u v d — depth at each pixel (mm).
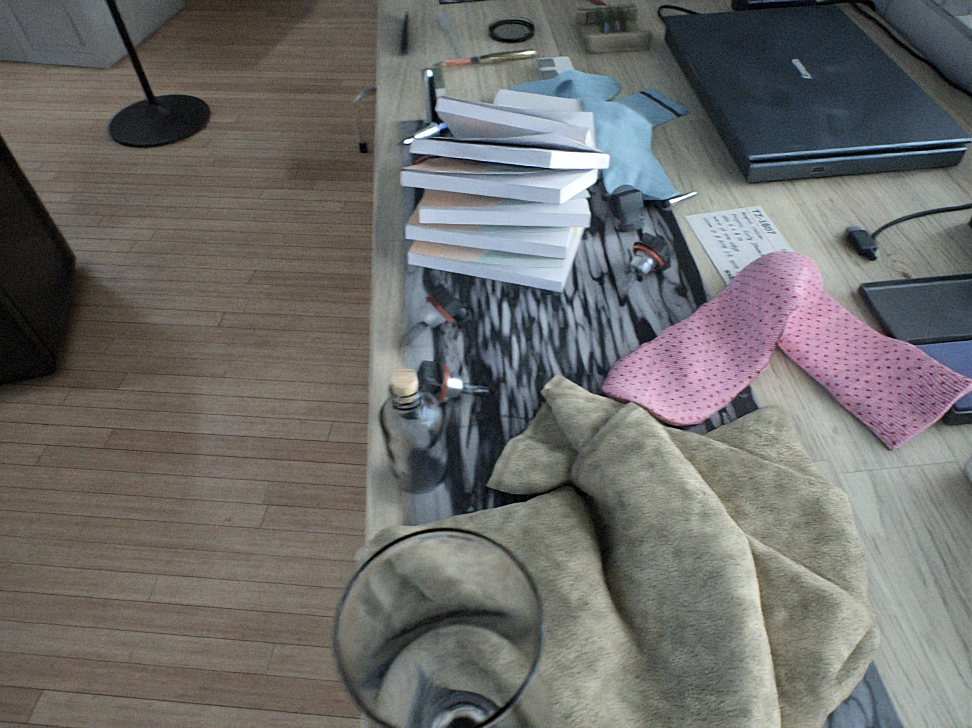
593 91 820
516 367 539
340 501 1494
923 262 611
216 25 3112
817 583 388
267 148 2428
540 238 586
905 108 717
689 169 714
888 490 463
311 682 1251
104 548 1435
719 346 536
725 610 355
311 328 1841
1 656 1295
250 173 2329
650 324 566
